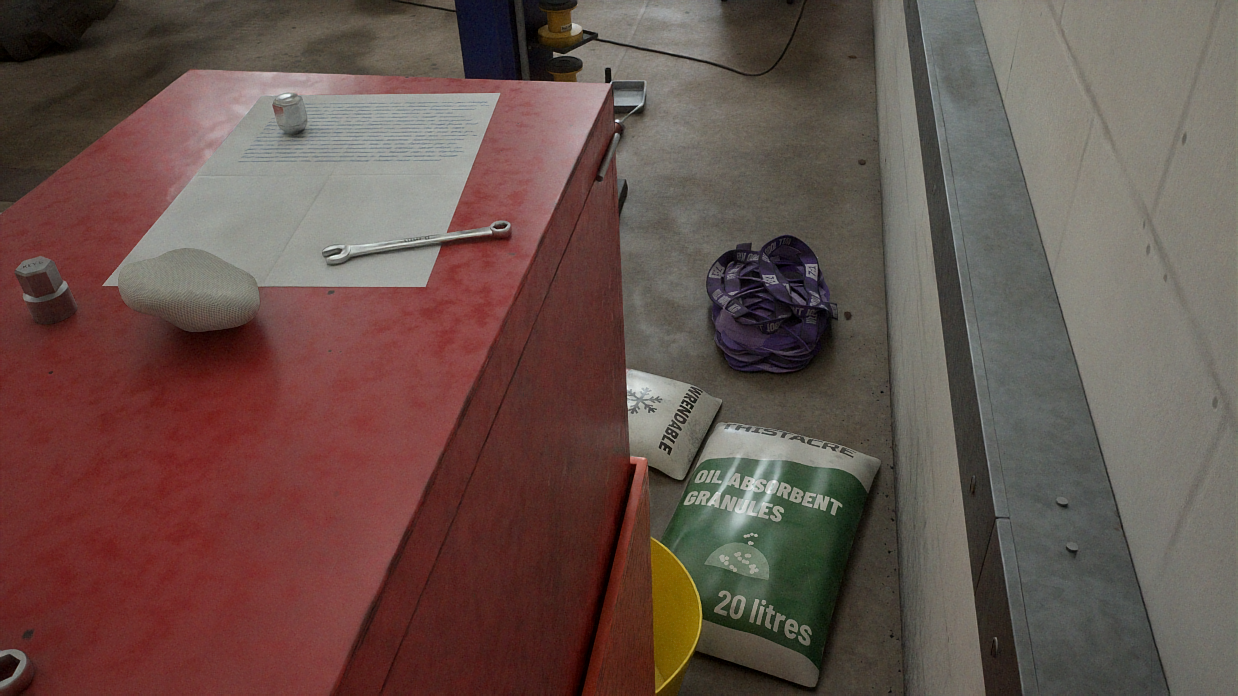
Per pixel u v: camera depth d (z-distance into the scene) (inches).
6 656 16.26
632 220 138.93
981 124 55.27
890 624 84.44
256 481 19.67
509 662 26.56
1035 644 28.75
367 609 17.10
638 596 45.94
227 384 22.12
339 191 28.99
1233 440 24.80
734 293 116.23
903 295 102.09
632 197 144.07
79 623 17.10
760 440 96.75
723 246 132.68
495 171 29.62
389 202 28.35
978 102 57.51
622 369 41.07
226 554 18.20
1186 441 27.68
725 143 156.50
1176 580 27.63
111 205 28.87
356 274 25.44
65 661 16.50
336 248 26.17
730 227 136.44
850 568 89.31
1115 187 35.70
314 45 197.10
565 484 31.80
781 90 171.56
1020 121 52.49
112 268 26.15
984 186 49.80
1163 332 30.02
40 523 19.00
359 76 35.79
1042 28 49.09
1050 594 30.11
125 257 26.56
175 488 19.60
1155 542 29.36
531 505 27.62
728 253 122.85
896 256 112.39
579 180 30.43
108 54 197.54
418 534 19.05
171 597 17.47
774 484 91.02
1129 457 32.12
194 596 17.47
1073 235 40.68
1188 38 29.85
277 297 24.77
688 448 100.64
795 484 91.29
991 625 31.89
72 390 22.16
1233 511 24.50
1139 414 31.51
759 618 81.10
